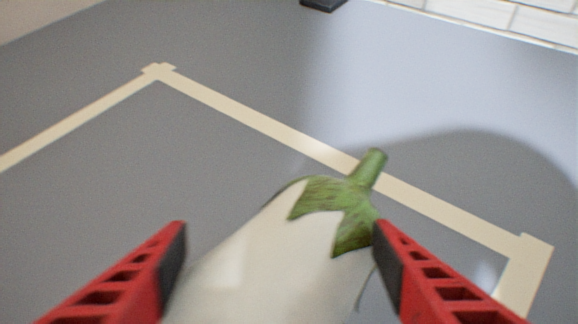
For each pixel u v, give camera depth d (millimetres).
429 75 481
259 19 605
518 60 491
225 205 361
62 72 532
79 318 87
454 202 349
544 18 939
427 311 93
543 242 317
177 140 425
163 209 361
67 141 434
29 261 332
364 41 544
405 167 380
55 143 433
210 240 336
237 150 409
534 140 395
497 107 433
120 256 330
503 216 336
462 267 306
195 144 419
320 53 529
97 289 97
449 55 508
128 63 539
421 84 469
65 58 557
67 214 364
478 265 306
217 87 489
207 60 533
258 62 523
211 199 366
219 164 397
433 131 412
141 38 585
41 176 399
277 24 591
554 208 339
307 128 427
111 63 541
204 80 501
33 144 434
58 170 404
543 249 312
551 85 454
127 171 397
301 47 542
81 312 87
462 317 89
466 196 352
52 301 306
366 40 545
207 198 367
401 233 129
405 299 109
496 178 365
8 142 439
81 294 94
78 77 521
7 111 478
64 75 526
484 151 389
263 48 546
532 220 332
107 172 398
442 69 488
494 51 508
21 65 550
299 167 388
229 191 372
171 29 599
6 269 328
